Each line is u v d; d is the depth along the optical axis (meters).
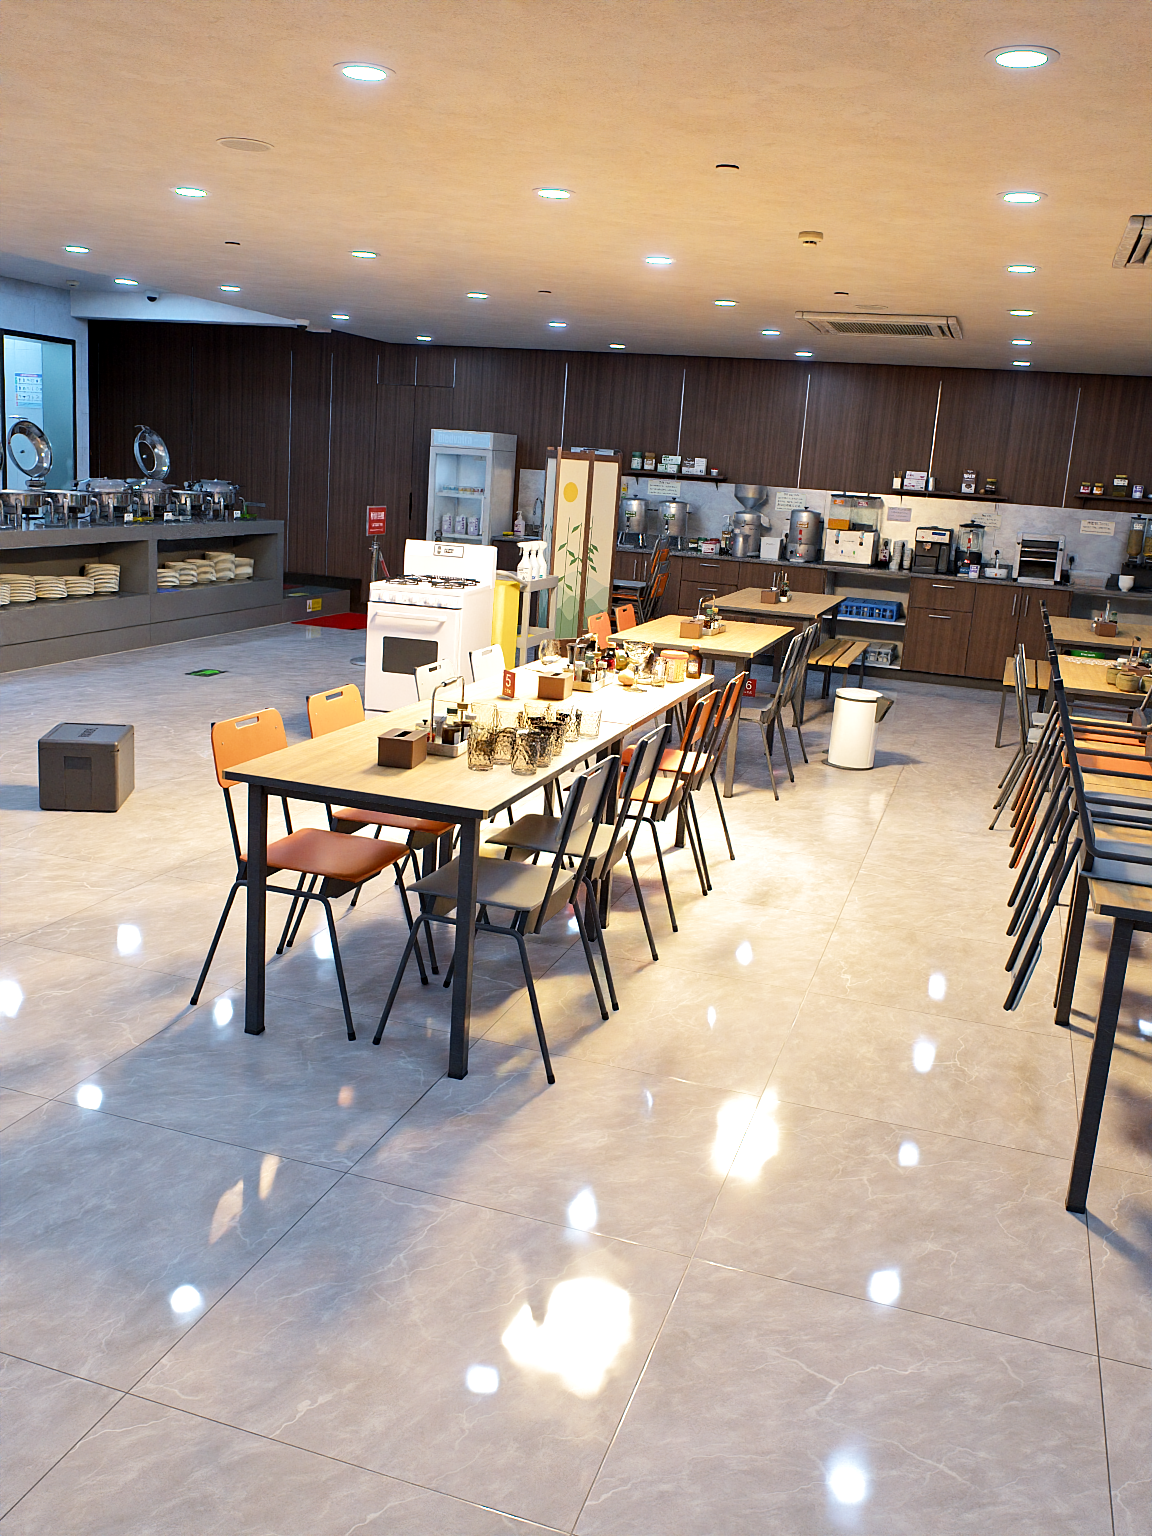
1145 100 3.340
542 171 4.666
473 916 3.423
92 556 10.145
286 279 8.251
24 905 4.557
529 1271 2.697
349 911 4.720
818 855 5.824
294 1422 2.234
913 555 11.492
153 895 4.745
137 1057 3.505
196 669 9.409
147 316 11.382
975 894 5.416
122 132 4.488
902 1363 2.490
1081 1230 2.984
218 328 13.160
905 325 8.114
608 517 9.842
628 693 5.097
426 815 3.397
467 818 3.351
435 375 12.547
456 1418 2.270
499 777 3.621
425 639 6.873
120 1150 3.045
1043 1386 2.451
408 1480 2.124
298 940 4.411
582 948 4.516
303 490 13.207
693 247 6.045
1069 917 4.205
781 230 5.475
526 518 12.526
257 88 3.814
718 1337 2.531
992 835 6.363
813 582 11.204
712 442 11.856
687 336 10.103
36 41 3.485
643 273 6.968
